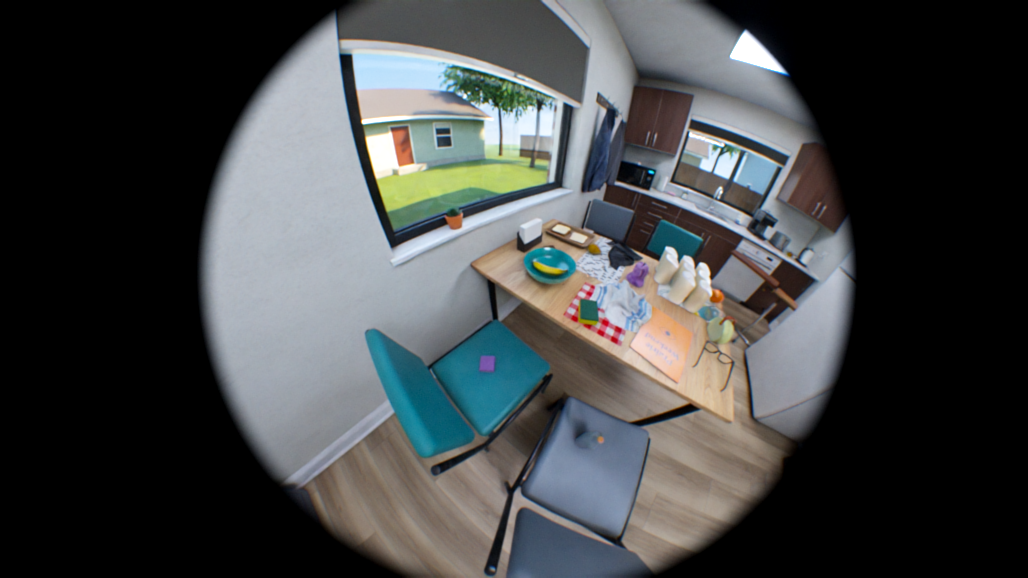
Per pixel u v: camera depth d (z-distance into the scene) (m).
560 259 0.875
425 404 0.356
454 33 0.321
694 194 1.939
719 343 0.528
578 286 0.780
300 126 0.199
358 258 0.470
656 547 0.312
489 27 0.367
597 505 0.348
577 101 0.968
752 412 0.744
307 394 0.404
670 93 1.308
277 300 0.287
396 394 0.306
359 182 0.382
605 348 0.552
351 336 0.531
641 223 2.198
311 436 0.420
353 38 0.170
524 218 1.126
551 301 0.704
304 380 0.390
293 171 0.233
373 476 0.536
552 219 1.337
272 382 0.285
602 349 0.558
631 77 1.361
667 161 1.962
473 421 0.567
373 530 0.322
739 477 0.450
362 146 0.383
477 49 0.401
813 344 0.475
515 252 0.956
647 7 0.456
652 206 1.996
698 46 0.611
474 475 0.658
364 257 0.486
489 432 0.552
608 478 0.415
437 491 0.564
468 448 0.764
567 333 1.410
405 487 0.542
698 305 0.638
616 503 0.345
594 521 0.308
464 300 1.019
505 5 0.328
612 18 0.661
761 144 1.065
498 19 0.360
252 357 0.229
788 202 0.977
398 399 0.299
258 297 0.238
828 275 0.693
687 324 0.626
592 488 0.394
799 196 0.857
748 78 0.619
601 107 1.199
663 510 0.458
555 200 1.334
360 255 0.473
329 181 0.316
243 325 0.206
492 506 0.545
